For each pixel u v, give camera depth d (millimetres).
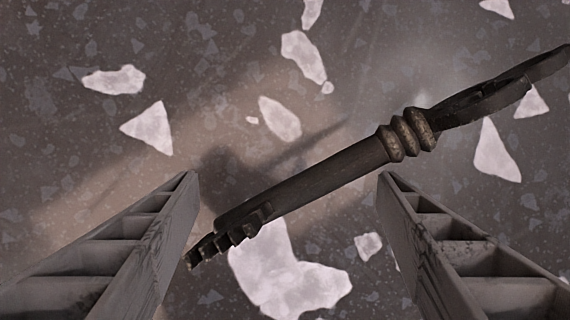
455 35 250
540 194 257
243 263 242
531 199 256
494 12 252
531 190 256
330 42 244
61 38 231
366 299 249
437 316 82
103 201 234
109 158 234
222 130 239
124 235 102
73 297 75
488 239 90
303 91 243
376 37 246
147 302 88
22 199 231
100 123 233
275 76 241
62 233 233
